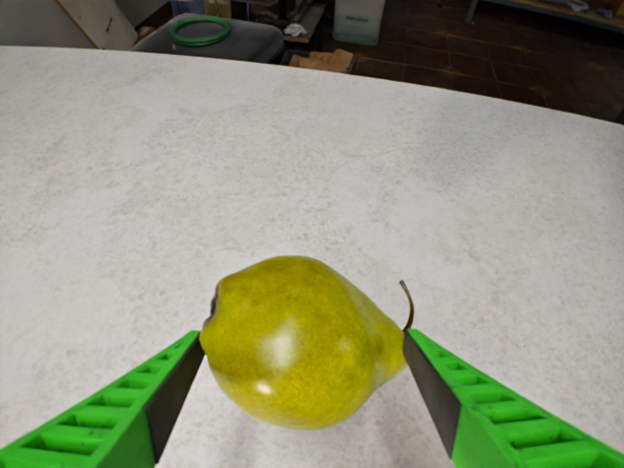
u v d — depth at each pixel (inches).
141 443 3.10
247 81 19.59
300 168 15.48
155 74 19.74
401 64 80.65
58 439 2.66
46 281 11.47
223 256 12.55
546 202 15.09
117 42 69.92
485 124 18.37
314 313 4.53
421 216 14.18
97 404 3.27
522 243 13.62
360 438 9.25
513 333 11.29
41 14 53.54
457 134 17.65
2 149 15.43
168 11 90.71
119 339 10.48
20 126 16.52
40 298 11.08
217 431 9.15
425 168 15.93
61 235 12.67
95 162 15.12
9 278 11.42
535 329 11.40
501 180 15.77
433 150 16.75
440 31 94.24
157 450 3.36
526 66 85.43
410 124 17.90
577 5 91.03
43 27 54.68
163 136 16.37
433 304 11.83
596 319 11.69
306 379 4.21
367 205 14.38
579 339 11.22
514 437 2.83
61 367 9.80
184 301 11.41
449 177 15.67
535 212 14.68
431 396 4.11
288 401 4.16
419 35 91.46
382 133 17.30
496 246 13.46
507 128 18.30
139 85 18.99
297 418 4.31
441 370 4.00
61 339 10.31
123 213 13.47
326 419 4.47
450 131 17.76
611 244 13.83
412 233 13.63
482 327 11.39
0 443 8.32
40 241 12.44
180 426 9.15
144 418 3.21
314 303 4.62
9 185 14.06
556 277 12.71
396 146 16.76
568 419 9.63
